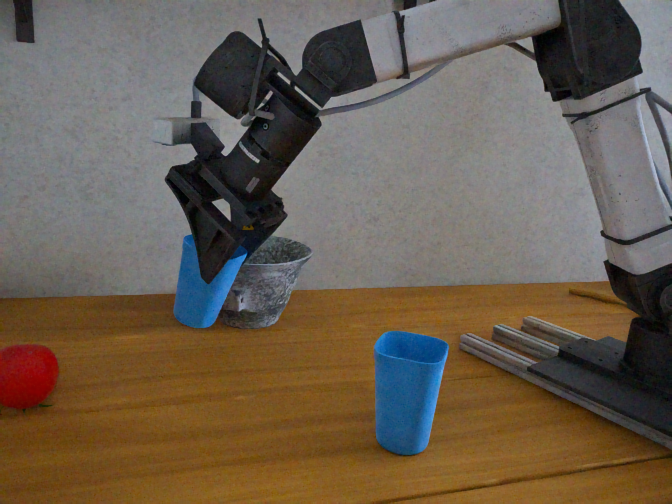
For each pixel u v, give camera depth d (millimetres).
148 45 791
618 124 516
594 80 487
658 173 545
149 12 781
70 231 824
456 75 944
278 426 518
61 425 494
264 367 638
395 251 996
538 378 639
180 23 796
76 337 684
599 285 1099
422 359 510
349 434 512
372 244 979
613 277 603
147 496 411
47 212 808
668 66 1072
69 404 530
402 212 980
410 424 469
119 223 842
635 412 537
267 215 564
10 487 410
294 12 839
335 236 954
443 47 498
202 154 564
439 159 975
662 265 544
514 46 556
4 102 756
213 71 495
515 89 985
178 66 810
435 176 982
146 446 472
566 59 499
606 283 1118
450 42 497
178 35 800
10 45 741
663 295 543
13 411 511
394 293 954
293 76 499
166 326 739
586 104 508
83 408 525
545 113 1016
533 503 433
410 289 984
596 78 487
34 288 829
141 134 819
